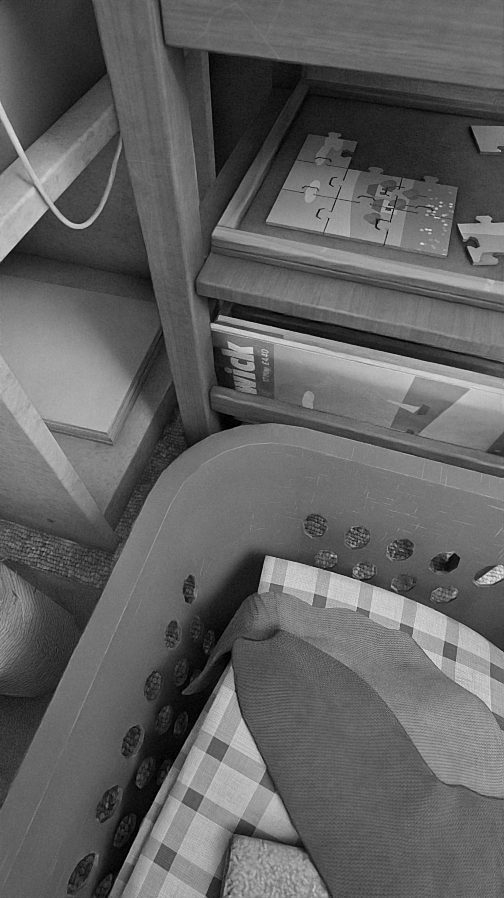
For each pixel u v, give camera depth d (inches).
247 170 14.63
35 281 26.45
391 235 12.46
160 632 13.41
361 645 14.28
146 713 13.53
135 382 23.12
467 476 12.97
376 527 15.19
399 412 15.72
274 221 12.76
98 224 26.00
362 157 14.56
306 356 14.38
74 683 10.34
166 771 18.06
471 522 13.61
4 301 25.63
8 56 11.31
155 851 11.35
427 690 12.99
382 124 15.59
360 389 15.15
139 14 7.56
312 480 14.37
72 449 22.16
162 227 10.73
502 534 13.60
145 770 18.08
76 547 22.60
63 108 13.49
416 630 14.81
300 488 14.85
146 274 27.94
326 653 13.35
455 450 14.78
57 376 22.96
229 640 13.36
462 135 15.24
